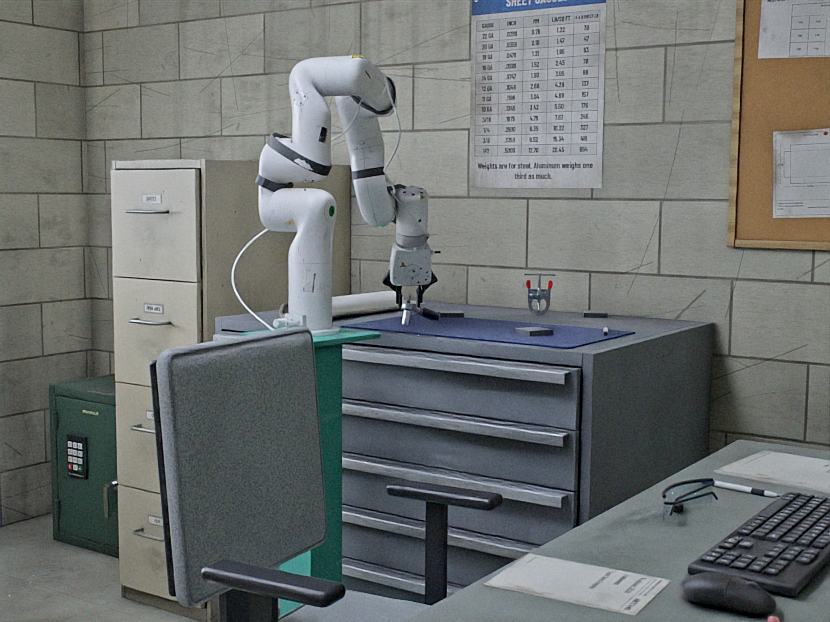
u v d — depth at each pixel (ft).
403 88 11.264
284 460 6.741
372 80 7.872
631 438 8.314
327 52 11.772
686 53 9.573
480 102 10.761
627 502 5.890
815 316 9.151
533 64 10.403
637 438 8.409
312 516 6.981
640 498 5.969
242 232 10.424
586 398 7.724
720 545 4.950
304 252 7.796
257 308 10.667
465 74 10.838
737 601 4.295
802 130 9.034
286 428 6.790
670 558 4.990
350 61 7.748
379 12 11.350
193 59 12.887
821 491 6.128
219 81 12.686
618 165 10.018
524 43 10.437
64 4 13.643
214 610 10.468
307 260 7.801
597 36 10.015
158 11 13.141
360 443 8.813
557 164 10.352
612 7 9.919
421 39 11.091
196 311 10.092
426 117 11.138
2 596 11.128
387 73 11.359
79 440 12.452
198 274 10.075
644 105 9.829
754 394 9.496
